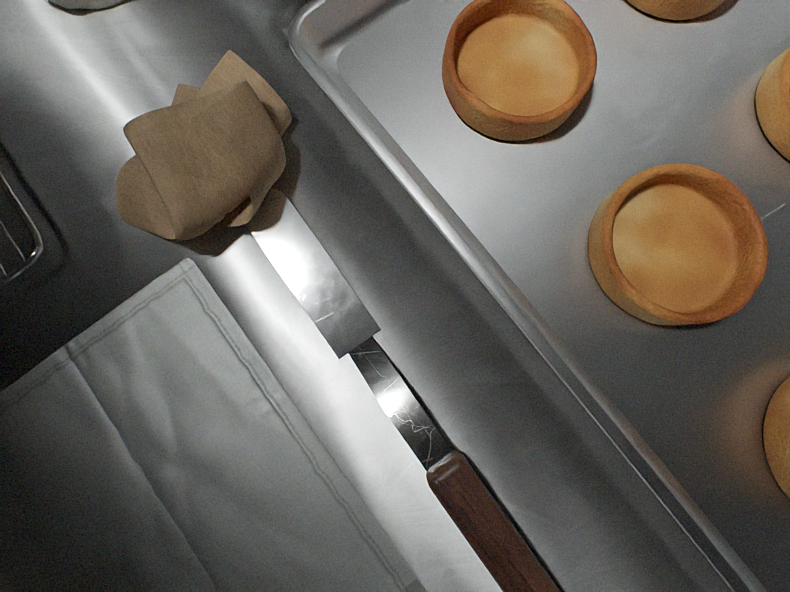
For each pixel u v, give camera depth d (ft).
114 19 0.823
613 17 0.796
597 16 0.797
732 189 0.660
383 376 0.669
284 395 0.697
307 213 0.750
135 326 0.719
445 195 0.742
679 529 0.657
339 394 0.699
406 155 0.754
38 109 0.793
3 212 0.760
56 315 0.727
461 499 0.601
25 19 0.827
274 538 0.661
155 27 0.818
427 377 0.701
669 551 0.652
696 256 0.692
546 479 0.672
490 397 0.694
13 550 0.662
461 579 0.650
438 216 0.661
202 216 0.650
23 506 0.673
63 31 0.820
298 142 0.773
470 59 0.757
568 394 0.693
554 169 0.747
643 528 0.658
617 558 0.651
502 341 0.709
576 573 0.649
